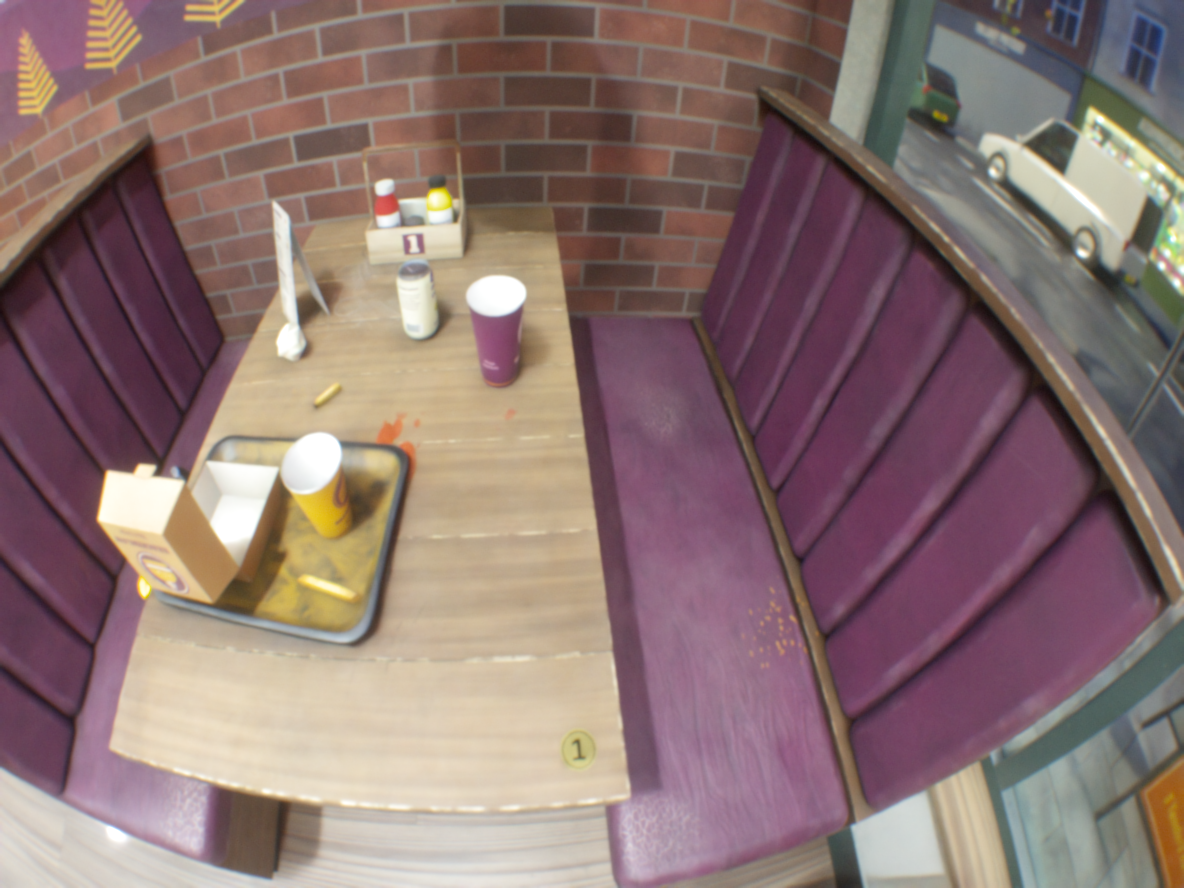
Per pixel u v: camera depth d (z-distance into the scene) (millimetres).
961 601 530
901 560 682
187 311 1138
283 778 414
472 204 1215
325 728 455
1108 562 307
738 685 793
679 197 1249
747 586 916
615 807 677
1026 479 441
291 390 772
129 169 861
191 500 414
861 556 751
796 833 629
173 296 1076
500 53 979
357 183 1132
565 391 793
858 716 719
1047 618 384
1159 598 234
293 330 791
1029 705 386
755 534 992
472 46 960
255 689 468
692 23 954
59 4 563
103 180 749
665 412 1203
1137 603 259
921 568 614
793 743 723
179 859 803
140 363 940
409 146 926
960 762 479
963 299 558
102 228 785
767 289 1097
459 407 761
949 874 555
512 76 1017
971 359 540
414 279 782
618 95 1066
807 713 755
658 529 994
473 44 958
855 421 792
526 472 688
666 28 962
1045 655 377
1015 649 425
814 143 902
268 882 836
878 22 793
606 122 1108
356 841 945
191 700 444
